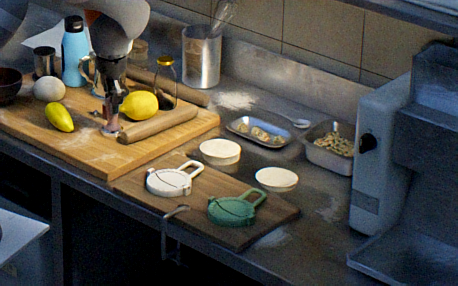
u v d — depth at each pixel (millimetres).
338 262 2839
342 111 3426
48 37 3979
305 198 3085
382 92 2817
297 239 2927
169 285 4216
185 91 3550
